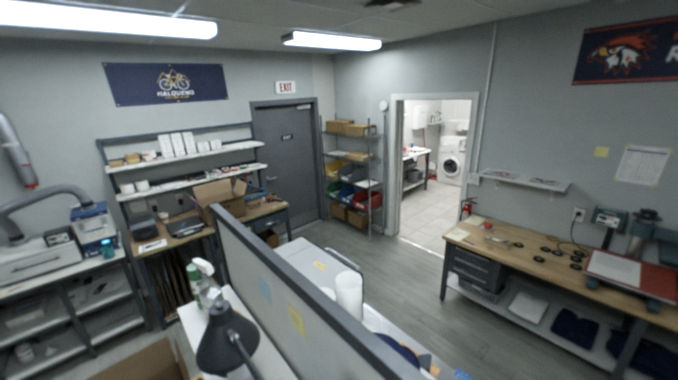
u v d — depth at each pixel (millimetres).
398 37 2971
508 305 2506
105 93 2513
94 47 2395
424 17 2149
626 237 2135
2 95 2123
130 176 2786
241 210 2968
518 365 2174
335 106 4330
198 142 2949
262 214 3070
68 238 2212
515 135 2530
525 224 2667
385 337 772
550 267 2081
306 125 4166
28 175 2232
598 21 1946
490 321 2585
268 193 3633
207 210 2724
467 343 2379
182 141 3024
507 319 2598
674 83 1765
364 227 4160
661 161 1894
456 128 6123
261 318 1006
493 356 2255
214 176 3106
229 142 3324
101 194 2667
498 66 2487
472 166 2913
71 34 2113
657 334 2147
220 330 619
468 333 2473
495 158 2716
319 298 596
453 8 1934
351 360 550
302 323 701
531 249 2314
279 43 2963
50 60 2244
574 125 2194
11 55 2106
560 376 2078
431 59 2944
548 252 2262
